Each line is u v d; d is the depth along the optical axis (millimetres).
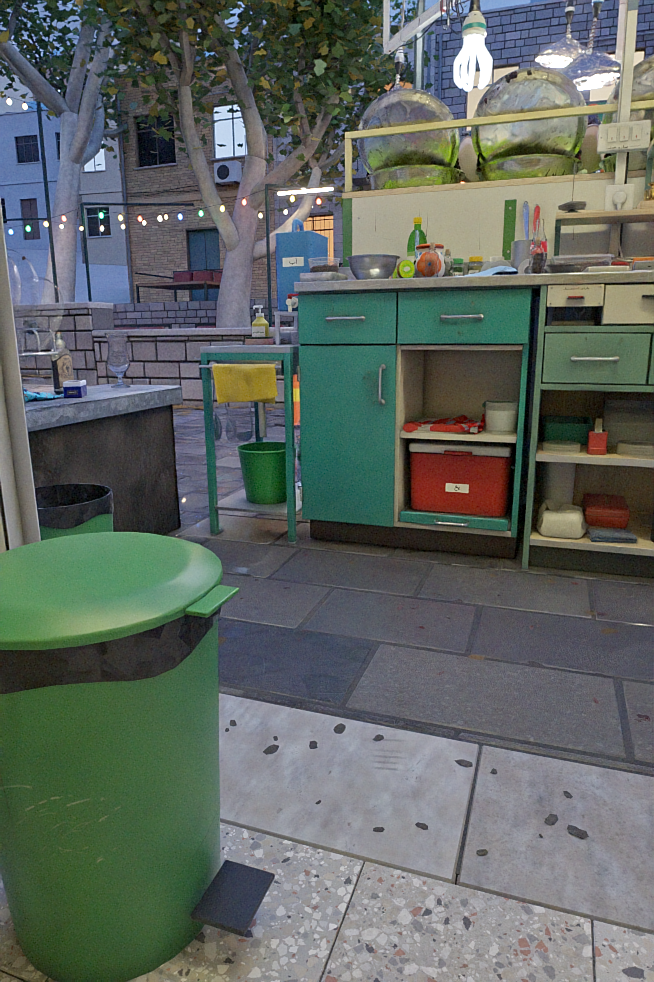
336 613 1670
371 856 885
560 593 1781
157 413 2224
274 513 2224
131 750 634
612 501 2102
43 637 569
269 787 1025
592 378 1775
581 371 1780
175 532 2376
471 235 2250
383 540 2193
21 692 589
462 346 1906
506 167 2224
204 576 699
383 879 846
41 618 587
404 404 2077
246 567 2006
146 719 636
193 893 743
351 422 2058
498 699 1267
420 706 1247
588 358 1730
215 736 757
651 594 1766
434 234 2291
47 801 625
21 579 660
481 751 1112
